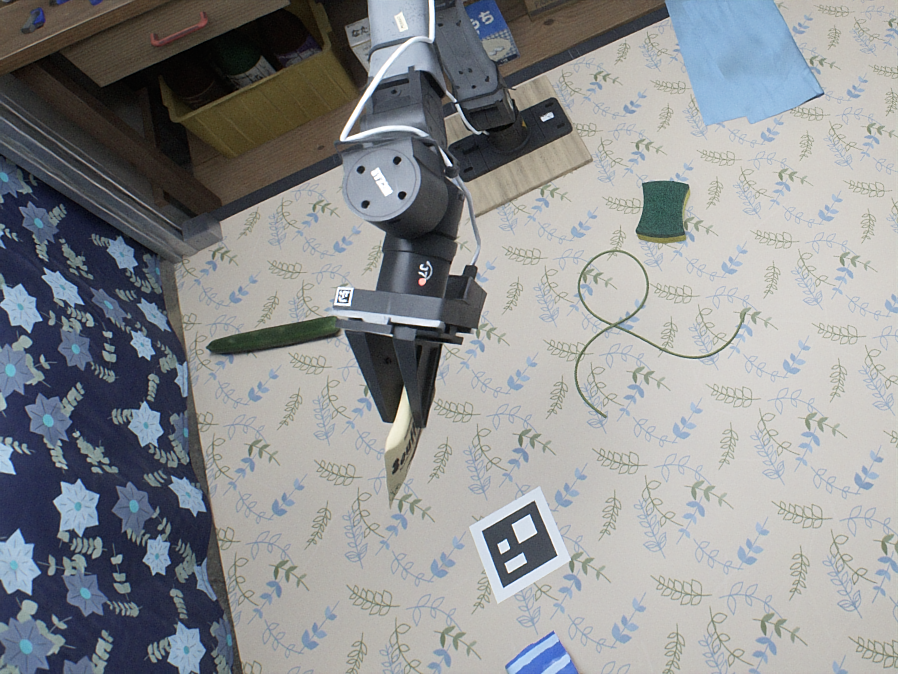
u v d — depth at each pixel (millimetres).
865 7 1244
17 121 775
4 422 641
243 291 1013
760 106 1138
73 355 760
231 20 1393
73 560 641
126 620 655
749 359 926
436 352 613
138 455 799
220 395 932
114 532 699
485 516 839
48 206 858
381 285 580
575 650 761
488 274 1009
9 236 764
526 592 794
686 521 827
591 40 1239
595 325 961
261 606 794
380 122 608
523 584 798
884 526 813
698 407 896
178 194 1641
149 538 744
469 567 810
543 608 785
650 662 752
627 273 999
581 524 830
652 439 878
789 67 1164
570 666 738
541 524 832
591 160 1097
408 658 763
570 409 903
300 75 1760
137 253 1002
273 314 992
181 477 846
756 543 810
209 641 742
